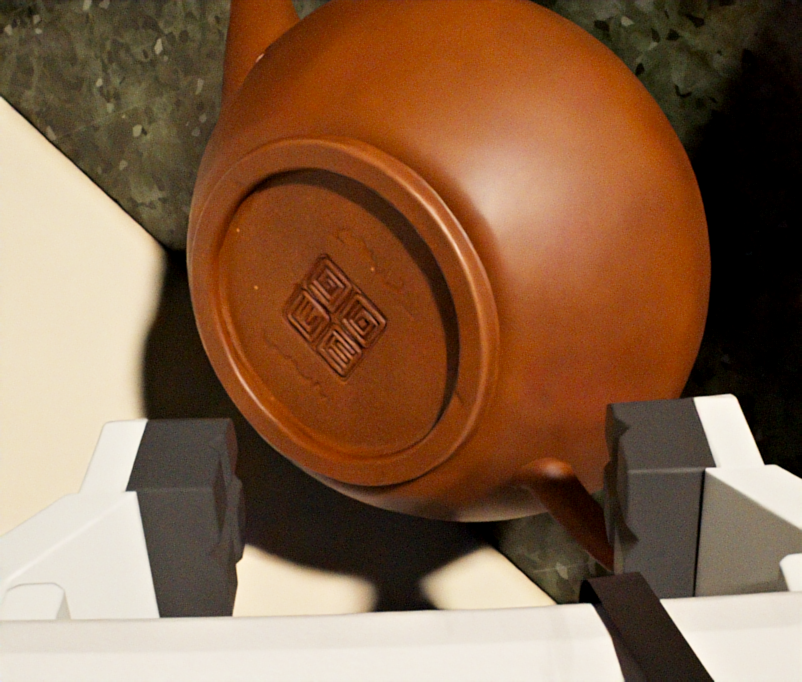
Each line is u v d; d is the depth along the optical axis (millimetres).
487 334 170
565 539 265
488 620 106
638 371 180
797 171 214
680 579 145
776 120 213
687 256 180
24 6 303
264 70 192
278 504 260
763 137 215
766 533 132
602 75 178
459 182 169
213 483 141
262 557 248
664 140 180
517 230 169
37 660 102
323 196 180
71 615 134
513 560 274
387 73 176
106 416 257
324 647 103
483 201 168
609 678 98
